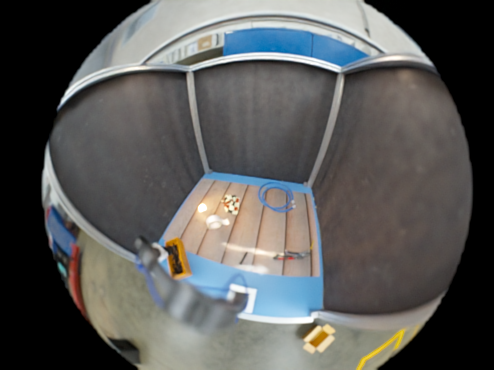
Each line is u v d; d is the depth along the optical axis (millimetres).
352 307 187
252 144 895
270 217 791
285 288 451
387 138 212
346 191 492
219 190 970
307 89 525
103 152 183
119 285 461
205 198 895
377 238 234
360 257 284
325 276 459
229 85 578
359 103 325
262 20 405
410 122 97
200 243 618
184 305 115
